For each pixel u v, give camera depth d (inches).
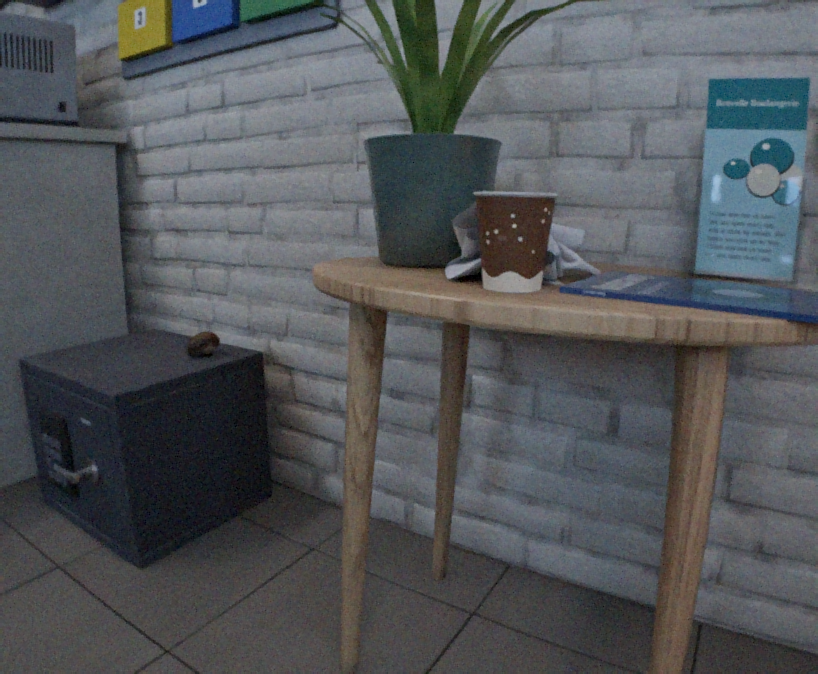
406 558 36.28
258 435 41.73
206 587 32.61
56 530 37.30
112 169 47.87
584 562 32.71
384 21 22.93
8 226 40.82
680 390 16.45
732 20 23.57
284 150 39.09
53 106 43.74
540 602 31.88
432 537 38.65
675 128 25.92
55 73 43.35
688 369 16.10
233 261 43.89
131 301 52.85
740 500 27.29
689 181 26.11
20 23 40.23
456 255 24.50
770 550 26.84
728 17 23.63
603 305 16.21
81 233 46.26
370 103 34.74
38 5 52.72
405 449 38.27
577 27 27.37
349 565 24.84
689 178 26.10
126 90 47.95
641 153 27.10
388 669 26.86
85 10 49.80
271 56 38.25
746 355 26.10
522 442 33.53
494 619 30.53
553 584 33.49
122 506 33.29
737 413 26.82
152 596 31.41
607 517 31.59
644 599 31.03
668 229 27.07
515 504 34.50
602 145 27.95
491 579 34.11
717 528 28.14
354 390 22.89
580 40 27.42
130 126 48.54
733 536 27.75
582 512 32.33
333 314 39.58
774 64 23.07
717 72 24.40
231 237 43.83
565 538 33.29
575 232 22.45
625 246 28.37
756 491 26.80
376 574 34.61
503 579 34.09
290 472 44.95
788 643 27.10
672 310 15.60
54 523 38.15
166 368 36.58
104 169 47.21
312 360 41.22
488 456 35.04
